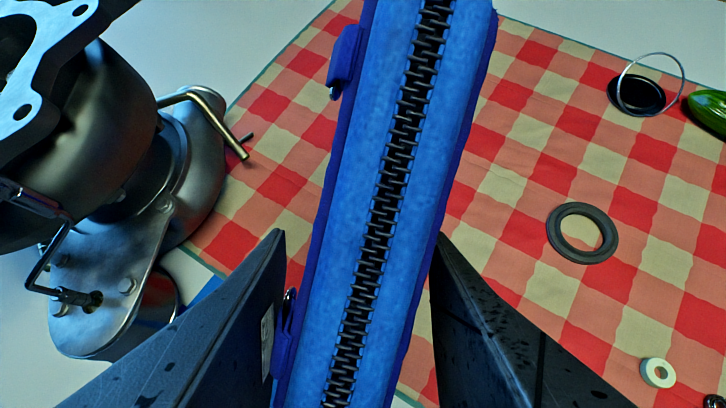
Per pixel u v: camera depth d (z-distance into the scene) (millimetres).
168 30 466
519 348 57
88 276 262
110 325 242
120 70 232
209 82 423
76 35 203
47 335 302
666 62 410
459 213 336
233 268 321
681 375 271
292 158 370
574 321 291
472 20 64
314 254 80
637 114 374
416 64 69
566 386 50
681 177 344
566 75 405
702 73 400
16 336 303
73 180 208
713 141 360
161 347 55
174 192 286
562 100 390
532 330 61
